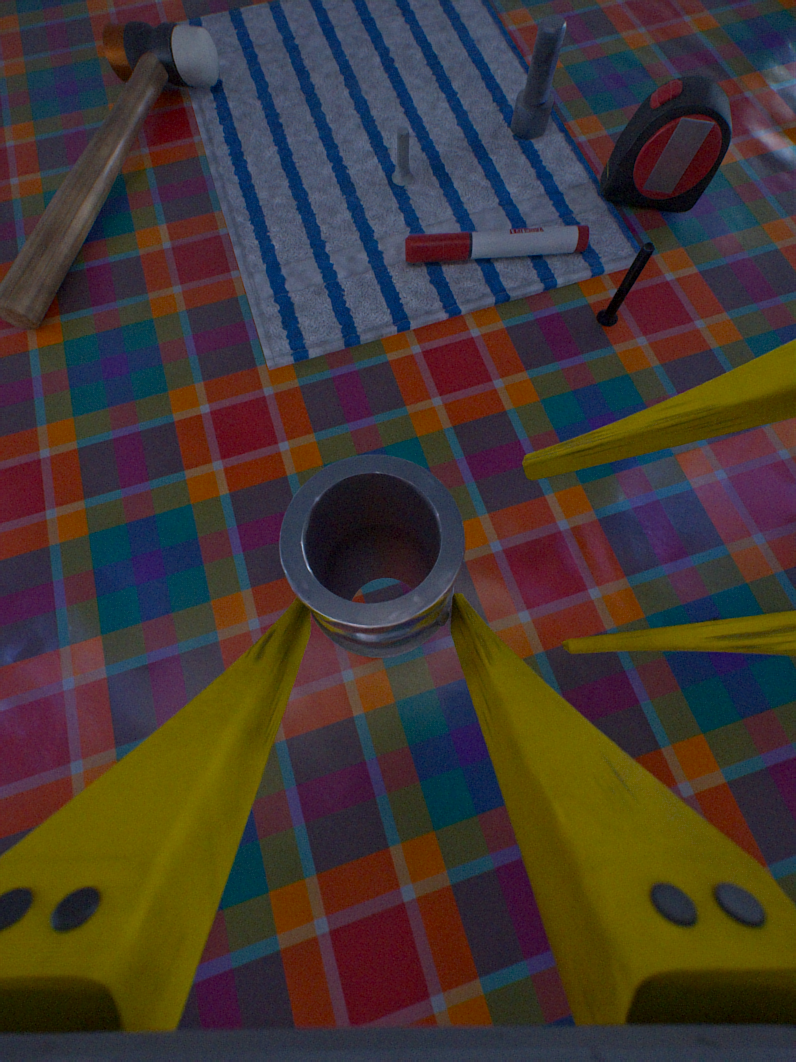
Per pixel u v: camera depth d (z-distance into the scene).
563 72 0.416
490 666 0.107
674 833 0.060
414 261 0.342
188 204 0.378
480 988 0.222
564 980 0.062
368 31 0.432
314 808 0.246
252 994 0.223
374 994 0.222
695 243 0.355
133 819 0.061
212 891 0.069
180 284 0.353
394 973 0.224
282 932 0.230
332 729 0.257
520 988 0.222
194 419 0.318
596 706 0.258
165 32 0.377
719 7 0.438
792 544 0.284
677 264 0.350
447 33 0.429
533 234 0.333
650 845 0.058
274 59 0.423
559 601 0.276
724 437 0.306
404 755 0.252
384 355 0.330
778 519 0.288
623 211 0.366
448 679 0.264
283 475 0.304
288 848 0.240
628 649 0.124
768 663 0.263
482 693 0.111
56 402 0.324
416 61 0.418
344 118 0.398
